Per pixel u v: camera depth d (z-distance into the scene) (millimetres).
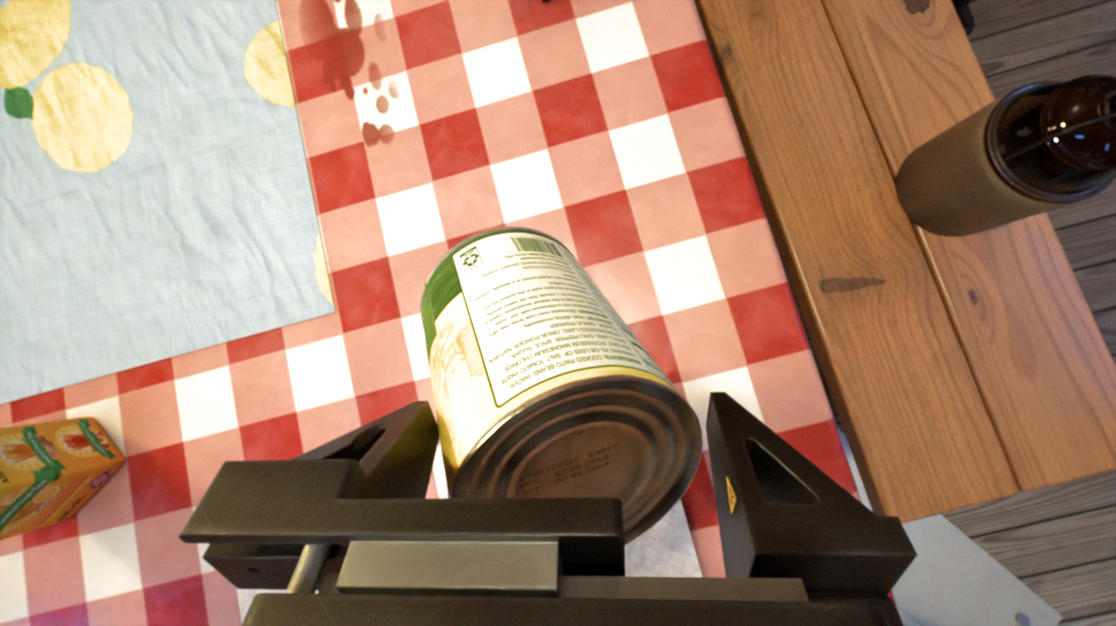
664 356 296
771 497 131
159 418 323
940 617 897
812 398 285
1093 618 884
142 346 330
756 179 616
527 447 132
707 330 296
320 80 343
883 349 555
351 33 344
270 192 335
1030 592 888
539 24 331
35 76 366
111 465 312
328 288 322
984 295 552
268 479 106
